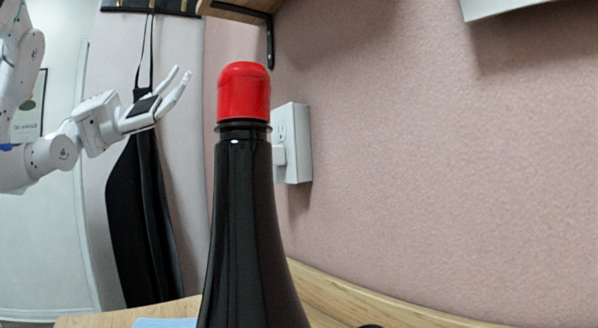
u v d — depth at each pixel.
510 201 0.180
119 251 0.628
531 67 0.155
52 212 1.197
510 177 0.181
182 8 0.891
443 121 0.237
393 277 0.293
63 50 1.247
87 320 0.271
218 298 0.105
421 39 0.248
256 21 0.517
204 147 0.955
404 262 0.280
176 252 0.798
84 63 1.398
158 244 0.758
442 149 0.240
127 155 0.708
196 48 0.959
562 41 0.123
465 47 0.208
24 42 0.252
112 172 0.641
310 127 0.414
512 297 0.170
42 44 0.321
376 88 0.305
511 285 0.173
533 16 0.143
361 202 0.334
